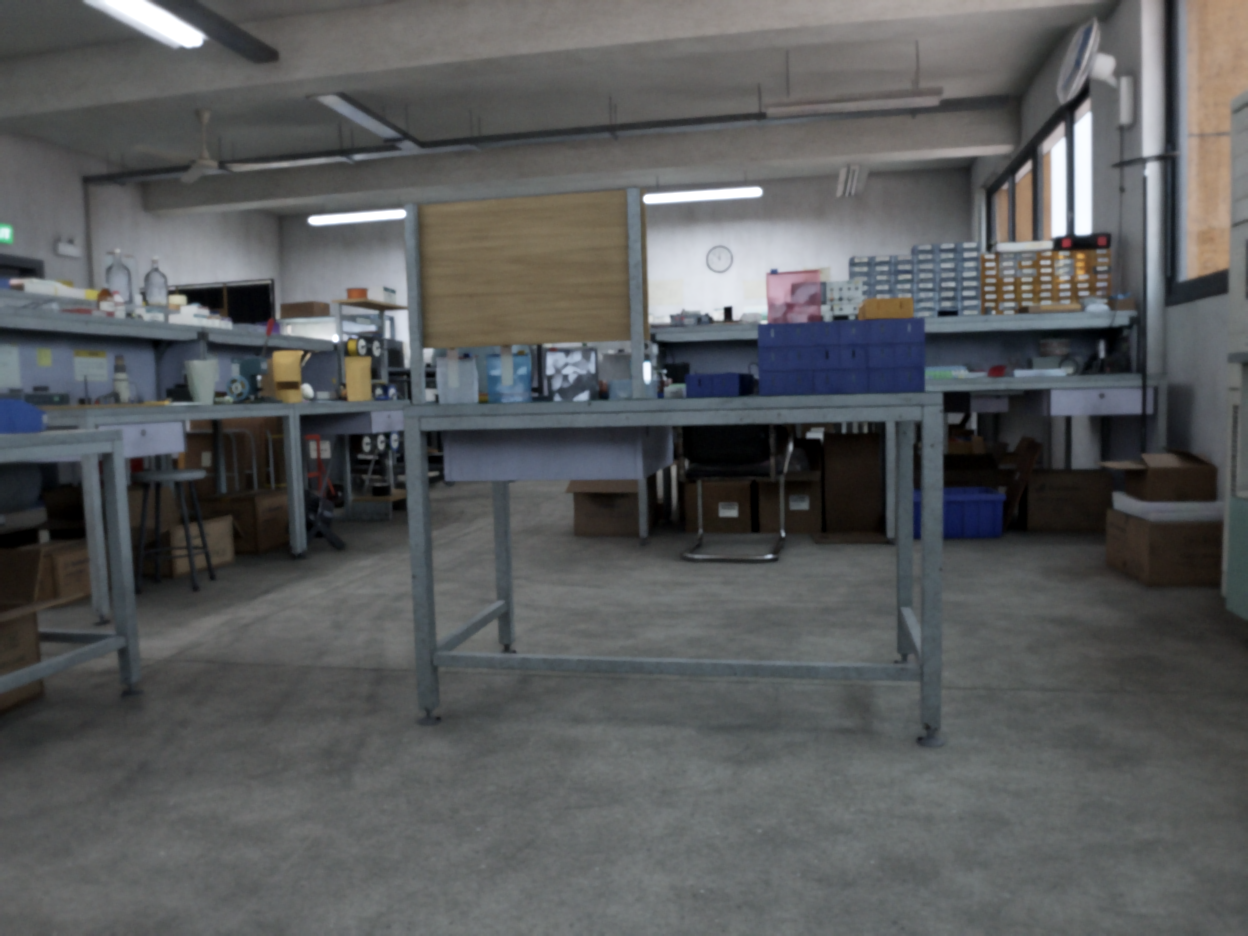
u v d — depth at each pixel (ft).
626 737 6.761
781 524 15.012
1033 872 4.668
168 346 15.004
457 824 5.421
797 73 22.782
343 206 36.816
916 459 17.812
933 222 33.294
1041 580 11.730
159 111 20.048
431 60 17.904
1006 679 7.812
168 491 14.872
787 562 13.515
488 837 5.250
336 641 9.690
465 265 6.850
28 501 14.170
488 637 9.716
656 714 7.234
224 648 9.494
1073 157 20.606
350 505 19.706
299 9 18.100
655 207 35.169
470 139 25.123
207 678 8.448
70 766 6.377
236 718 7.344
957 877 4.654
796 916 4.359
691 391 6.610
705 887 4.649
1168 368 14.818
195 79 18.909
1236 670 7.794
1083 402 14.020
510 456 7.268
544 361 36.354
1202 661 8.089
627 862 4.927
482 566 13.862
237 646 9.565
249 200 29.493
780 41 17.239
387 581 12.883
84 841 5.246
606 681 8.111
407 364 35.651
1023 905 4.368
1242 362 8.277
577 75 22.550
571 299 6.719
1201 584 11.056
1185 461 11.446
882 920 4.296
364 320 20.411
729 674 6.668
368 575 13.364
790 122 23.907
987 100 22.525
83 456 10.471
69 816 5.577
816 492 16.080
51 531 14.560
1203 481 11.268
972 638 9.130
